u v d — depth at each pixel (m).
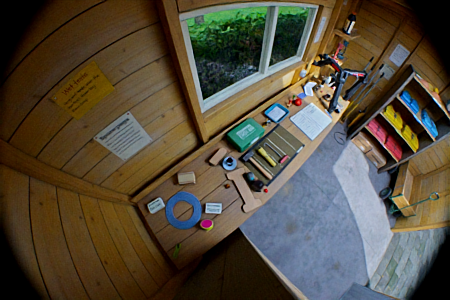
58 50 0.196
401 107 1.257
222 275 0.438
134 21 0.302
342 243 1.394
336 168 1.890
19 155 0.216
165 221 0.879
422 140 0.960
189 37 0.451
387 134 1.573
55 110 0.294
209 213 0.902
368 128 1.626
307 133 1.136
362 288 0.895
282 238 1.531
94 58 0.301
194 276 0.678
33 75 0.172
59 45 0.189
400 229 1.125
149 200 0.945
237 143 1.032
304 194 1.760
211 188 0.977
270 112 1.246
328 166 1.914
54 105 0.282
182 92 0.681
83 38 0.232
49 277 0.141
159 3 0.279
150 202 0.938
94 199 0.612
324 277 1.219
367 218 1.485
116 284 0.352
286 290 0.164
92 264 0.330
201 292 0.378
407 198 1.229
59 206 0.353
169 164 1.074
